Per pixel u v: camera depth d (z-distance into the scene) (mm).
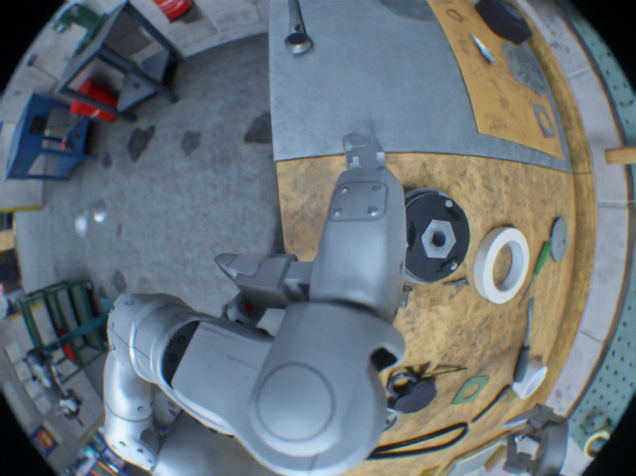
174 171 1138
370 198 96
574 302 255
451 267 212
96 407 1360
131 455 91
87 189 1139
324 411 50
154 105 1066
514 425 125
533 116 228
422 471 360
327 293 85
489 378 303
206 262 1212
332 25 222
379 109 243
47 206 1147
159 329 92
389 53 229
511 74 216
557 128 229
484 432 339
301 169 255
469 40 211
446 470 350
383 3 209
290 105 243
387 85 238
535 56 198
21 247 1232
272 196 1162
